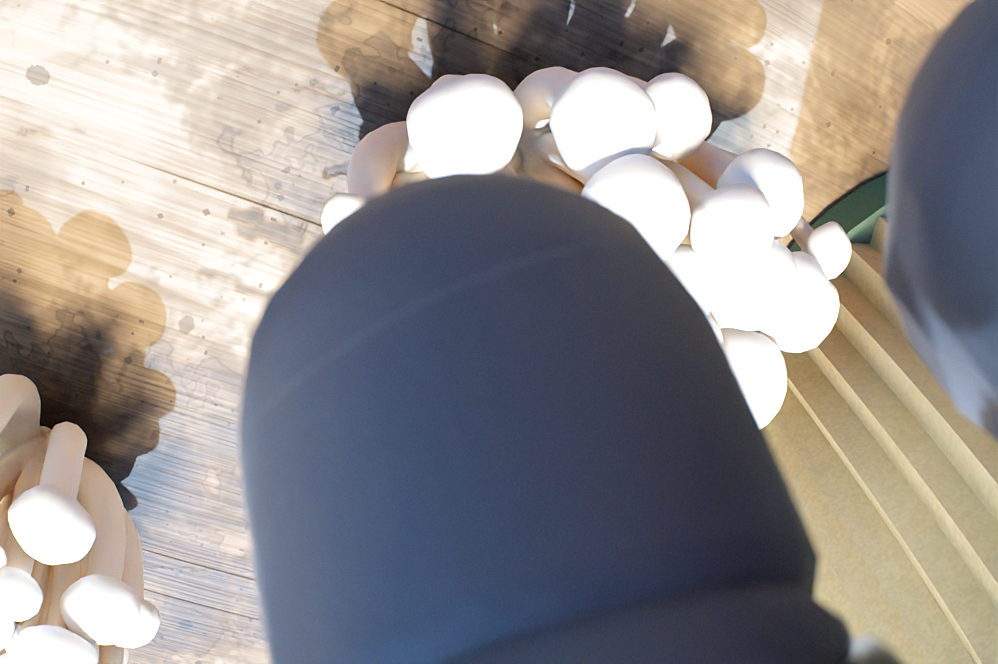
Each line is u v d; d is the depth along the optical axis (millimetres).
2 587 180
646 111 159
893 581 193
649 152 164
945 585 175
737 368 188
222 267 241
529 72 229
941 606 177
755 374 188
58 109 213
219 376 256
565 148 163
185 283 241
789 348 200
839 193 260
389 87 225
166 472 269
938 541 184
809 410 239
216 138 224
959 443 185
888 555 198
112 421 257
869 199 251
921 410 202
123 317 243
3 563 184
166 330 247
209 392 258
